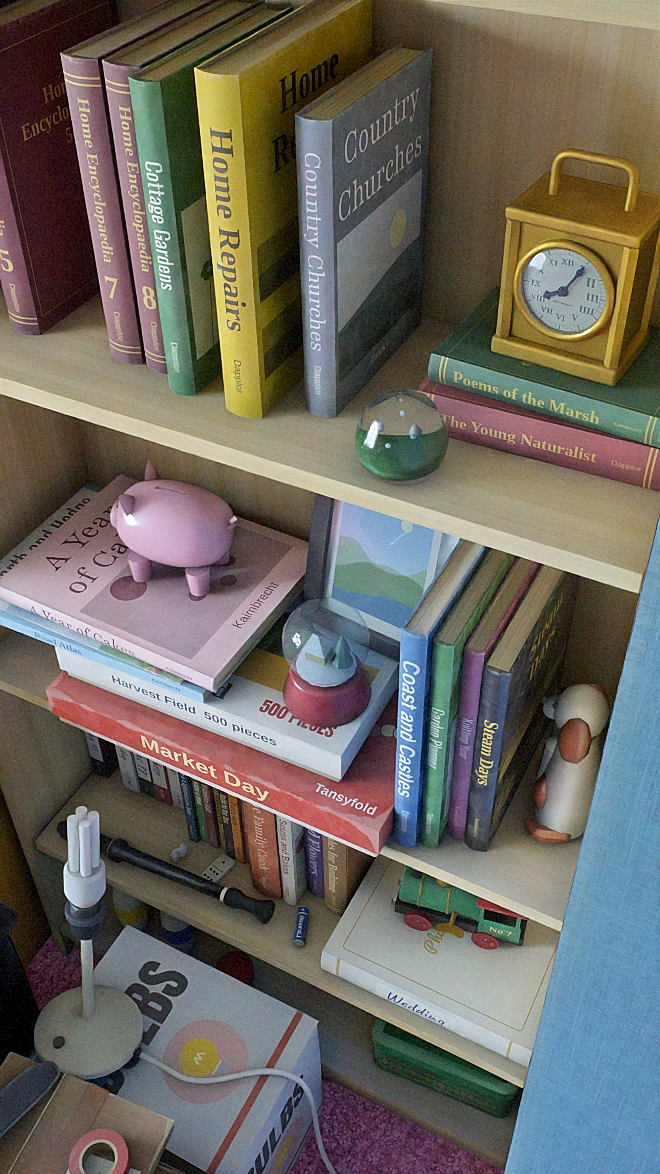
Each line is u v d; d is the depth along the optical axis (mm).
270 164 788
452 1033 1332
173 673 1123
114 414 909
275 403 911
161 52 809
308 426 889
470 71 858
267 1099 1318
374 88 781
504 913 1294
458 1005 1310
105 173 848
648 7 539
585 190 790
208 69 736
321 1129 1543
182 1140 1286
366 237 843
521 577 1009
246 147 754
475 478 835
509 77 846
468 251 953
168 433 893
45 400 940
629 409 793
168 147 787
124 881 1493
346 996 1373
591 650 1171
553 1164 782
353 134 772
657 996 594
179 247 837
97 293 1056
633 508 806
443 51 858
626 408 794
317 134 745
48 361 968
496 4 571
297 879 1433
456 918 1360
